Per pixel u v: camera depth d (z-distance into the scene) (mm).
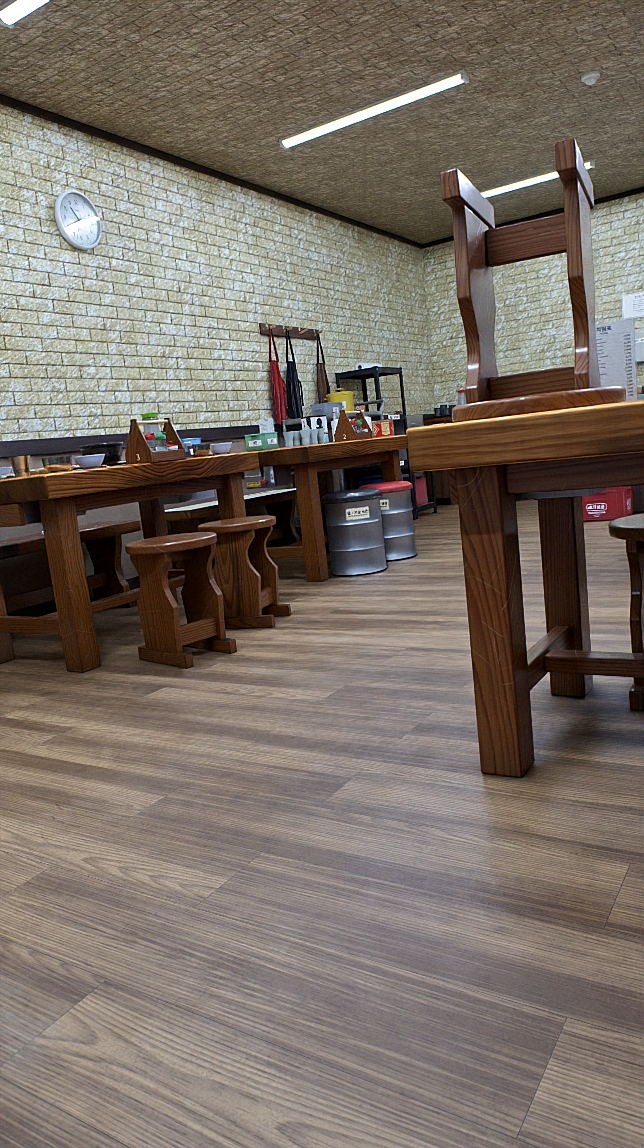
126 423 4525
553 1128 790
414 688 2233
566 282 7195
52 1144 840
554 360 7387
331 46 3740
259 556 3398
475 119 4826
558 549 1961
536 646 1834
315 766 1766
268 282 5692
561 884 1208
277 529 5390
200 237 5075
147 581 2803
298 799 1609
